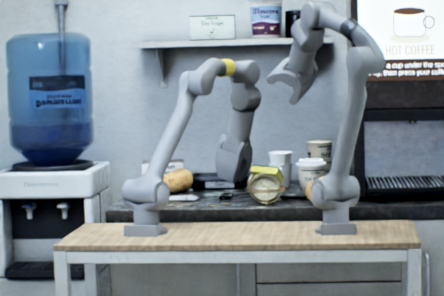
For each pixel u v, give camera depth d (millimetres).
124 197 2864
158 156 2886
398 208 3031
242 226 2936
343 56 3619
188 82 2992
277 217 3061
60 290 2736
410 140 3319
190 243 2702
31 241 3502
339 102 3634
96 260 2719
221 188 3489
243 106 3168
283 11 3621
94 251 2724
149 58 3672
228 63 3098
